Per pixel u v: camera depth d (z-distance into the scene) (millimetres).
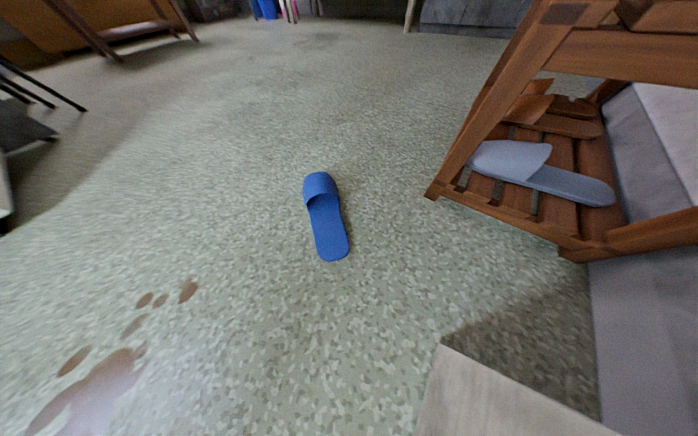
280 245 341
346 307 273
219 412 215
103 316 286
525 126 400
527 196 294
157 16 1632
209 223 381
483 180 320
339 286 292
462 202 339
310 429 203
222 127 617
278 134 571
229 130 603
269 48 1204
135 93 856
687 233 186
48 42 1293
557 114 429
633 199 275
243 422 210
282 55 1089
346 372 230
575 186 286
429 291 280
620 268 246
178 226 381
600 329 232
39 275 333
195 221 386
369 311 268
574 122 387
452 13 1059
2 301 309
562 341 236
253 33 1528
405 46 1051
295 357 242
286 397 220
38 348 265
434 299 273
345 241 326
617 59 138
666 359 176
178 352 252
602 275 261
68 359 255
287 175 455
